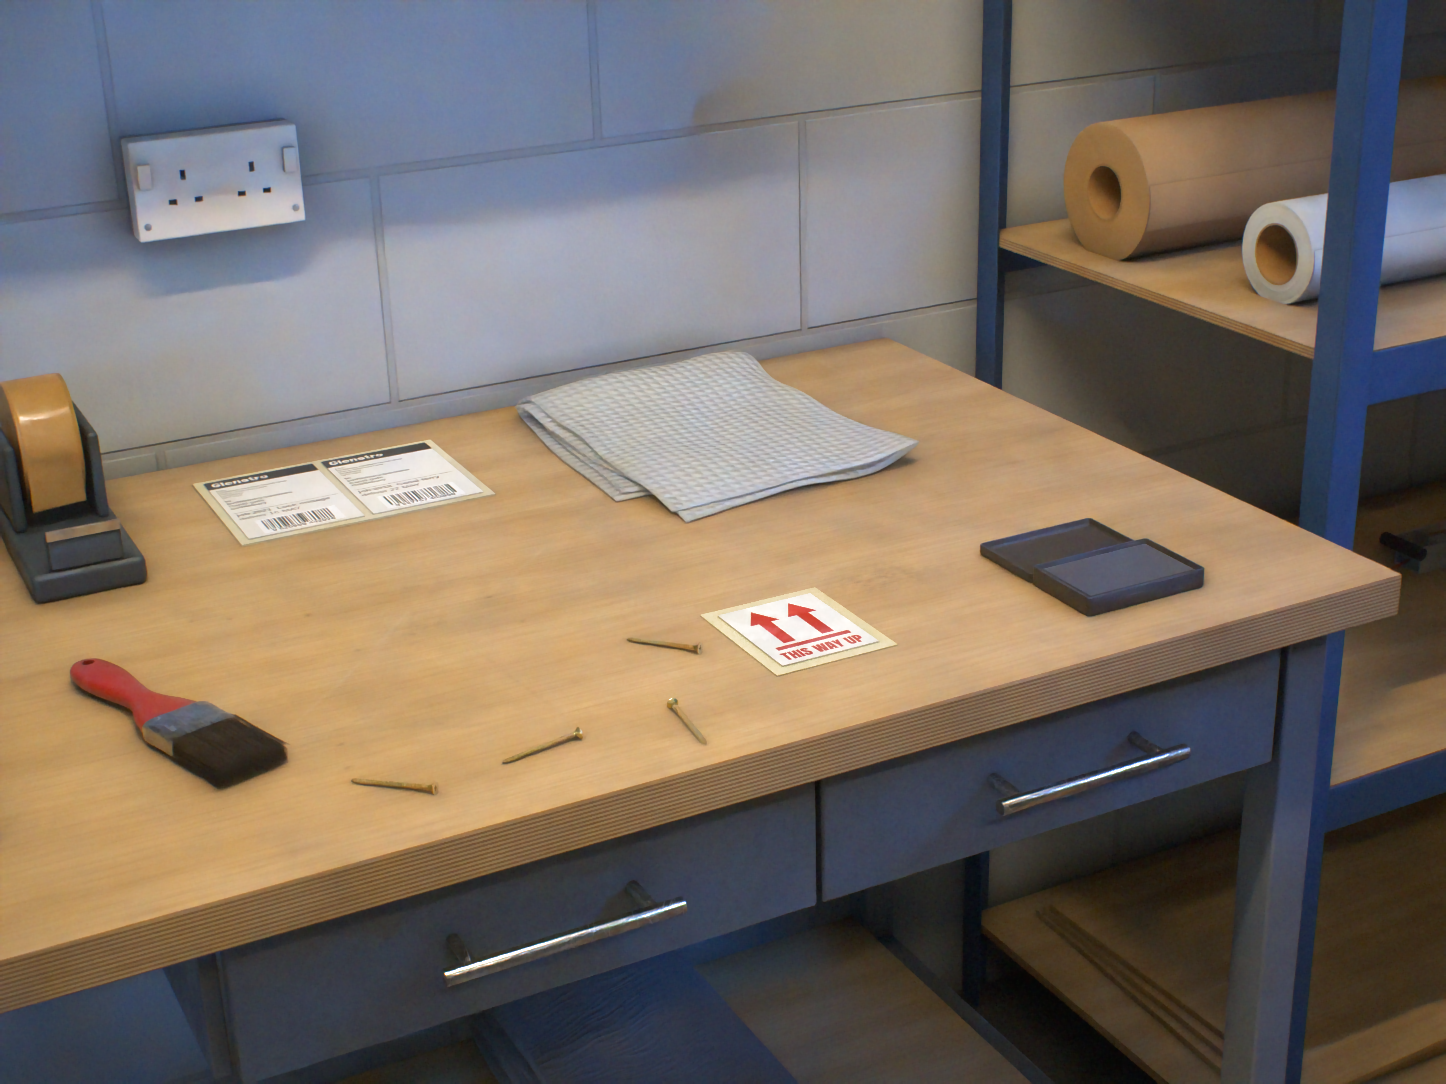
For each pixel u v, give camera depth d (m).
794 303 2.111
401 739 1.352
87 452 1.657
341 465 1.841
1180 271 2.010
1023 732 1.486
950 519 1.687
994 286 2.180
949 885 2.493
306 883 1.198
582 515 1.718
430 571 1.615
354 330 1.896
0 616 1.556
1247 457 2.489
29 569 1.582
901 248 2.150
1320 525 1.800
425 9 1.826
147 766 1.326
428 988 1.315
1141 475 1.770
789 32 2.004
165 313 1.808
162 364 1.822
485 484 1.793
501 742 1.344
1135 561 1.560
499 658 1.463
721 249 2.049
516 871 1.317
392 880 1.225
